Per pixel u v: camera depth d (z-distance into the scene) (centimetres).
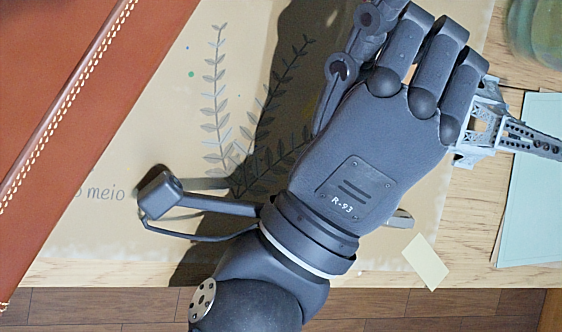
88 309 143.3
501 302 190.4
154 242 60.3
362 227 56.0
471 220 74.4
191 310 57.8
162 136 58.7
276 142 63.1
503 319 192.1
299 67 62.5
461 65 53.5
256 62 60.7
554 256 80.1
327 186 54.1
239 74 60.3
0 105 39.9
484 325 189.6
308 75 63.0
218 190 61.7
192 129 59.6
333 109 53.0
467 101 52.8
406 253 71.6
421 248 72.3
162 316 150.3
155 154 58.7
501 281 78.0
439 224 72.7
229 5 58.7
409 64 51.7
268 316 55.5
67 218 56.8
